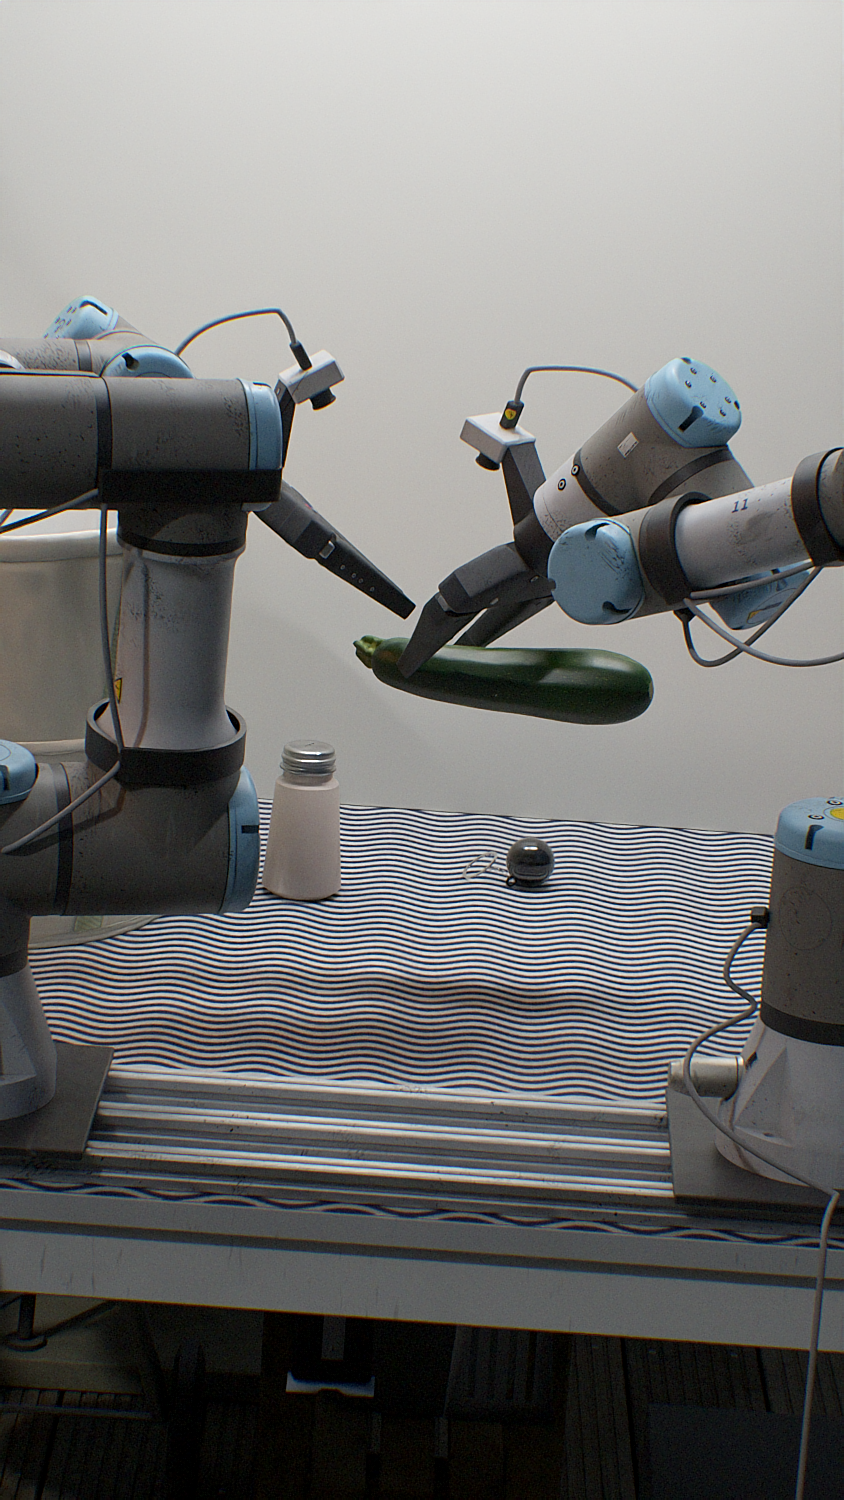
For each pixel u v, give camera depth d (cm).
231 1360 413.6
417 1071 256.7
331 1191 233.9
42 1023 239.1
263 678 311.9
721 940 287.2
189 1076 247.1
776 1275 233.2
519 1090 254.5
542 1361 334.8
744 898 297.4
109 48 299.7
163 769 233.4
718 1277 234.3
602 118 299.8
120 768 233.3
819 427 305.4
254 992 269.5
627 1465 404.0
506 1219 233.4
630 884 298.9
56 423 225.3
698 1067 237.7
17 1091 236.4
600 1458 405.4
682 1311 234.9
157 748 233.7
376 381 305.5
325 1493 344.7
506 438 262.5
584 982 276.1
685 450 252.7
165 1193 233.9
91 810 234.9
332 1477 346.2
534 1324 235.4
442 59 299.1
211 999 267.6
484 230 302.3
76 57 299.9
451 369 305.1
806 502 232.9
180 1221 233.4
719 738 312.0
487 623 270.4
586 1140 241.0
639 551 241.8
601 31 298.2
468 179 301.3
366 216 302.3
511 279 303.2
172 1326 420.9
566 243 302.3
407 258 303.0
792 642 309.8
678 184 300.9
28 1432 402.3
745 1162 236.2
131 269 303.9
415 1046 261.2
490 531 308.3
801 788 312.8
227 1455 400.2
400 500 307.9
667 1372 426.6
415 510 308.0
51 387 226.5
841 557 233.2
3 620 265.9
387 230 302.5
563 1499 395.8
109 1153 233.8
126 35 299.4
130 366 247.9
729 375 304.5
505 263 302.9
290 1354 341.4
